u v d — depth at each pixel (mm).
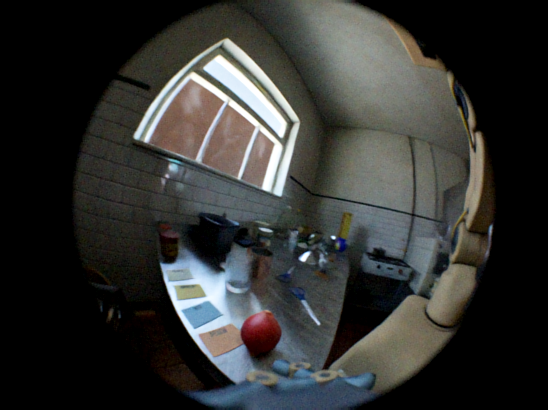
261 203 1000
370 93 921
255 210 955
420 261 735
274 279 400
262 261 377
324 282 437
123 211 209
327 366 352
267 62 606
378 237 1380
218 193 659
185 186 482
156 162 327
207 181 584
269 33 400
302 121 1304
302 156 1459
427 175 1007
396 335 51
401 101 725
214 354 72
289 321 208
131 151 200
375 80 684
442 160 780
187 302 160
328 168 1922
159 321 191
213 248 451
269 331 122
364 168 1617
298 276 461
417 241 940
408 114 828
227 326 148
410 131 1074
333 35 315
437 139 723
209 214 567
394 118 1076
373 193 1509
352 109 1363
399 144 1302
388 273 895
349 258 1540
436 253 521
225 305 208
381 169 1471
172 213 441
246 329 121
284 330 177
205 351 71
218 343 99
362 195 1593
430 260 554
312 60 752
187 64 207
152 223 349
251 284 332
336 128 1929
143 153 258
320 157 2020
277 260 587
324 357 101
